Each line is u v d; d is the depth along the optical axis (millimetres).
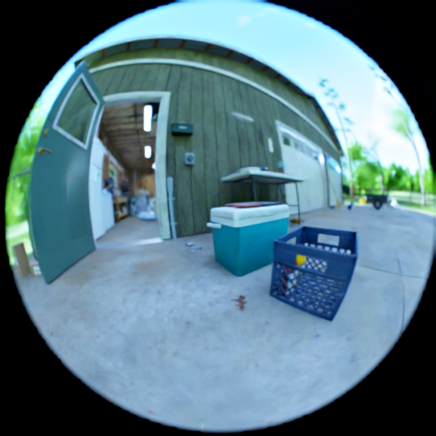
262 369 185
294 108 2814
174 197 1613
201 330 367
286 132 2785
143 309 442
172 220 1579
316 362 140
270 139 2345
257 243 766
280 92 2571
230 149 1933
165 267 878
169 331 347
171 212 1567
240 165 2051
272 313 421
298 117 2963
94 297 410
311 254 375
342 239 491
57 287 298
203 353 264
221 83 1735
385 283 246
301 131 3006
